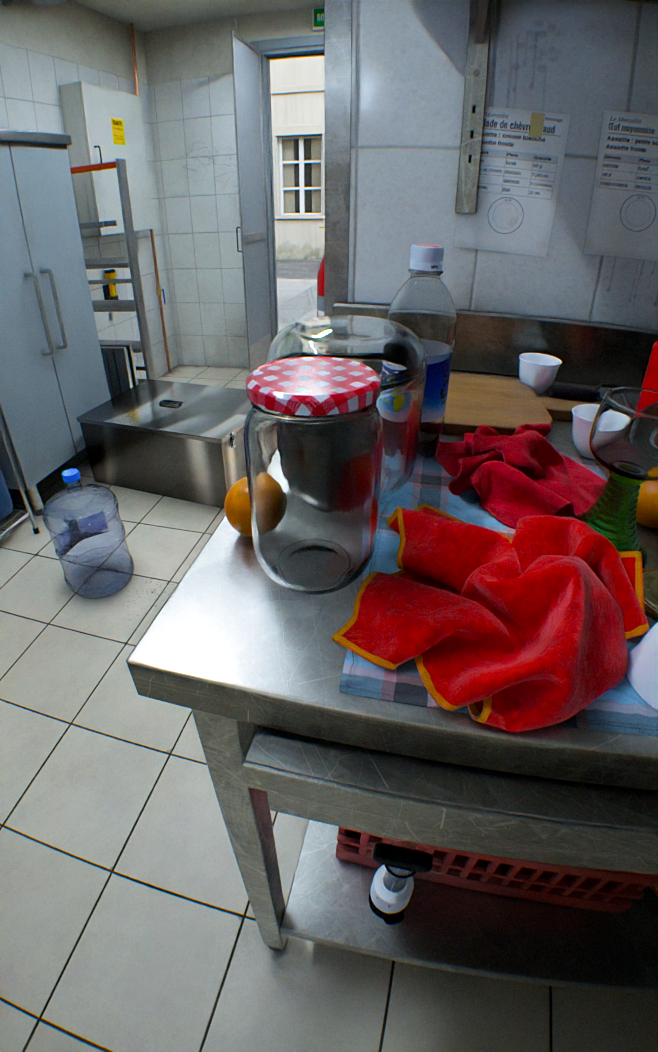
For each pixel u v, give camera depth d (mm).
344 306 814
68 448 2181
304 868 781
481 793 279
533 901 714
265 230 3172
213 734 385
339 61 647
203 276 3495
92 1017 694
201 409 2189
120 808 1046
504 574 333
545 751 262
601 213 672
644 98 574
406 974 769
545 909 701
